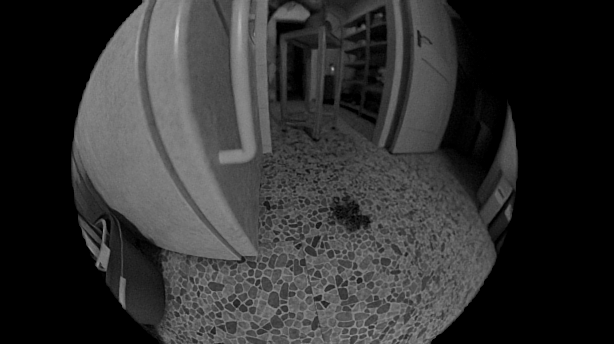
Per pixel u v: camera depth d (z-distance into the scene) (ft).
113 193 0.324
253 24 1.074
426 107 2.271
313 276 0.992
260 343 0.363
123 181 0.316
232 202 0.613
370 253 1.128
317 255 1.182
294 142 3.352
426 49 1.247
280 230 1.436
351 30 4.691
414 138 2.795
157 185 0.387
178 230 0.612
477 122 2.025
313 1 1.558
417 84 1.872
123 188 0.337
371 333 0.351
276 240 1.327
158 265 0.713
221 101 0.520
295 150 3.005
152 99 0.215
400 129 2.592
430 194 1.731
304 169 2.421
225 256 0.927
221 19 0.302
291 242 1.313
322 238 1.348
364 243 1.244
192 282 0.745
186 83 0.247
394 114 2.762
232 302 0.697
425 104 2.219
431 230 1.141
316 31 1.892
